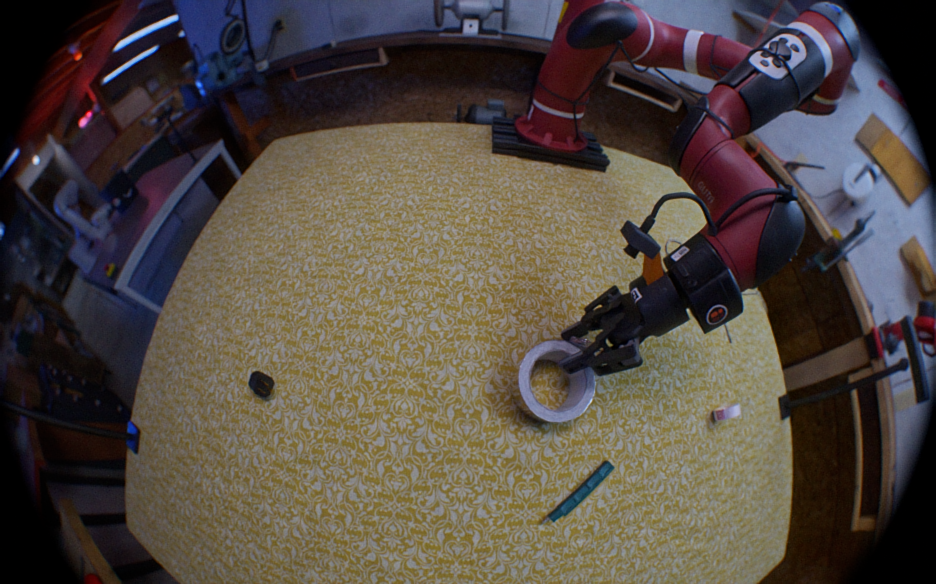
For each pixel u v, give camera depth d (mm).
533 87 1133
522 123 579
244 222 466
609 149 661
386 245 434
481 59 1060
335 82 1144
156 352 297
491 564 214
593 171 583
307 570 183
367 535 225
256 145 1276
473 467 280
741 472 234
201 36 524
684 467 261
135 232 617
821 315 413
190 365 301
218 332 338
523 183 531
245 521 200
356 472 266
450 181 523
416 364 341
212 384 293
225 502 206
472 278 408
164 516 146
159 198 735
